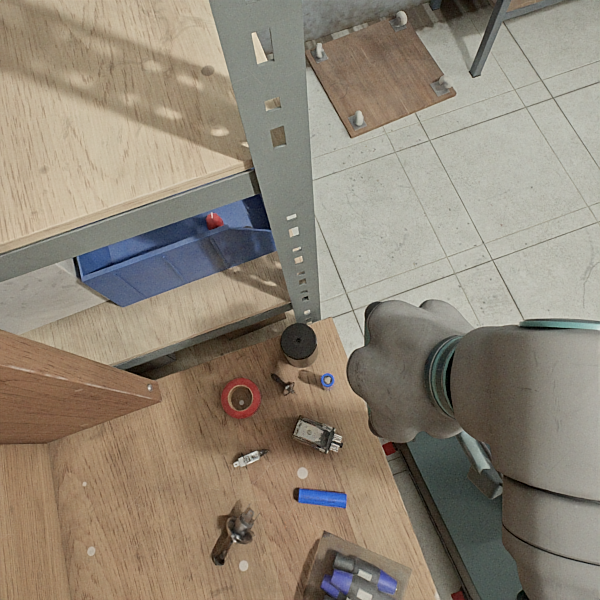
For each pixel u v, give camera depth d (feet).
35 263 1.224
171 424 2.411
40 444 2.358
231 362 2.495
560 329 0.814
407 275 5.440
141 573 2.202
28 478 2.179
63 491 2.340
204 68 1.238
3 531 1.914
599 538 0.727
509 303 5.260
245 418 2.376
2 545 1.883
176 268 2.157
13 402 1.577
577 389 0.748
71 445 2.409
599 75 6.153
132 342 2.282
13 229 1.118
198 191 1.179
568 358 0.761
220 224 2.410
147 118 1.197
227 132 1.168
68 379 1.564
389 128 6.095
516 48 6.376
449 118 6.087
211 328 2.283
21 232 1.114
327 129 6.150
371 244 5.592
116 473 2.352
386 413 1.222
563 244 5.442
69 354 1.627
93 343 2.293
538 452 0.770
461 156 5.897
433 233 5.588
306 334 2.223
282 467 2.312
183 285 2.360
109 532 2.267
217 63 1.240
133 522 2.275
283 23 0.787
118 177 1.146
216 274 2.368
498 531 3.695
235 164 1.139
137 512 2.288
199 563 2.200
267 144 1.072
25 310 2.131
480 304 5.277
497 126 6.004
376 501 2.237
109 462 2.371
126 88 1.233
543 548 0.762
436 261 5.475
